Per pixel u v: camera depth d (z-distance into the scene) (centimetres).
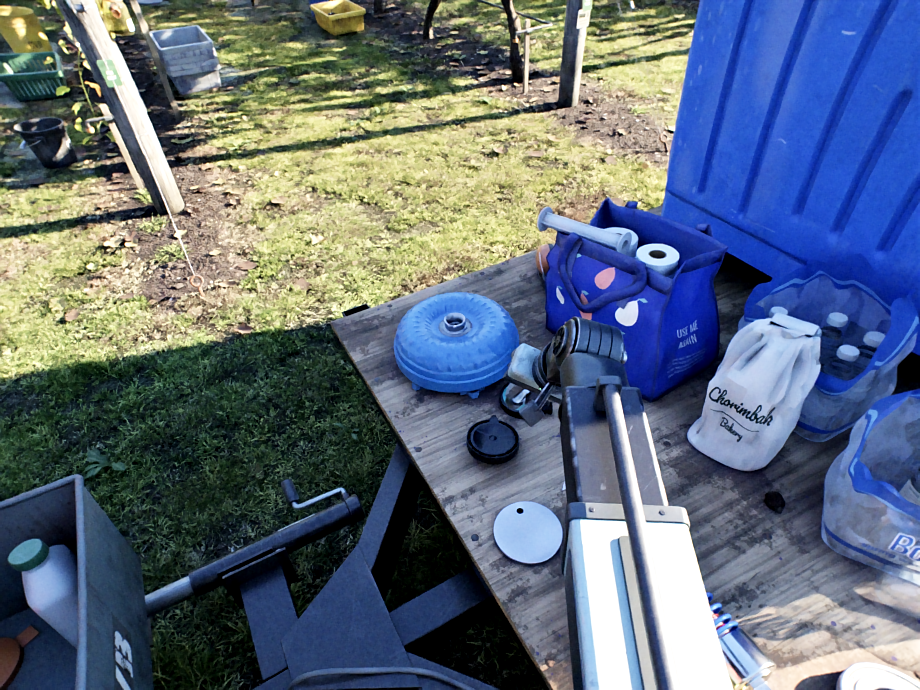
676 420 130.7
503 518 113.8
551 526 111.9
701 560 106.6
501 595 103.8
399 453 138.9
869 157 115.2
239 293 277.4
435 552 170.6
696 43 137.8
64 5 270.9
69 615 95.3
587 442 56.1
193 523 187.0
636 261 123.3
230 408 222.1
